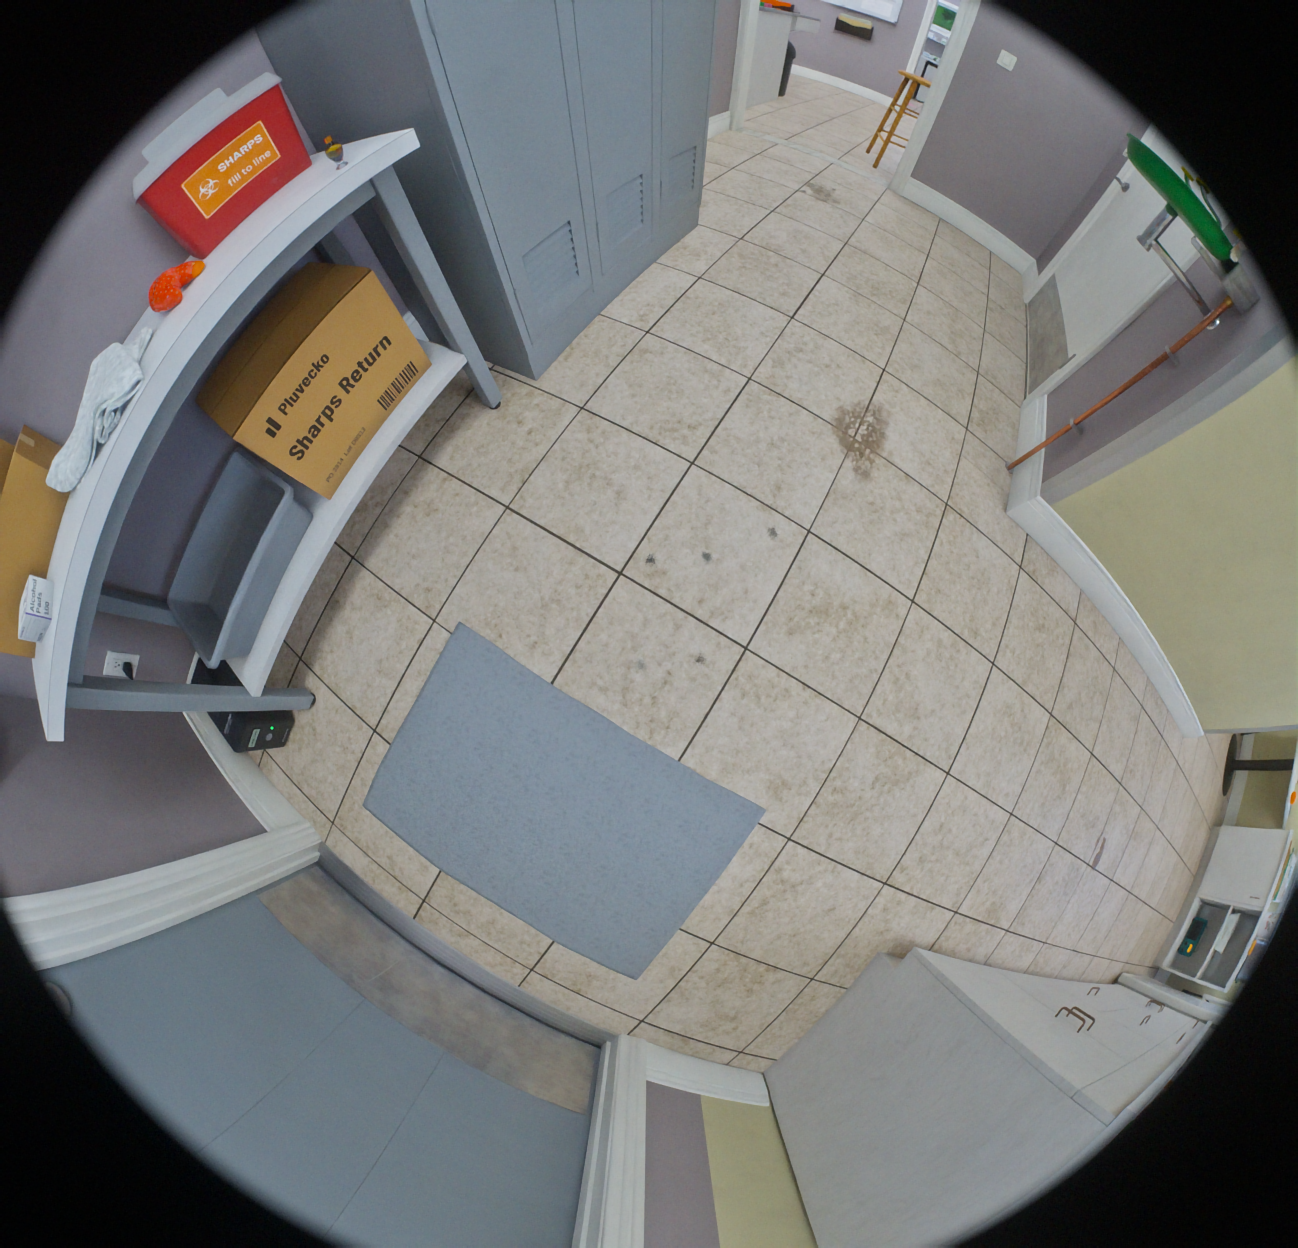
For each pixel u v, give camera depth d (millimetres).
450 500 979
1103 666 892
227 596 703
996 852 824
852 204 1196
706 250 1112
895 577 940
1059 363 824
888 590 936
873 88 1520
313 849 819
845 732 889
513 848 853
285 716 863
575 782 876
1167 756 819
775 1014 774
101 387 172
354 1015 480
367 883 835
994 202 923
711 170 1221
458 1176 212
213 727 829
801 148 1300
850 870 838
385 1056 426
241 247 240
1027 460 915
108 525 252
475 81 253
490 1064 551
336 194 275
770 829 861
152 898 284
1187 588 535
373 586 950
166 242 200
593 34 257
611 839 856
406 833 855
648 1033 772
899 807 858
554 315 897
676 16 263
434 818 862
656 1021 779
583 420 1006
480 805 868
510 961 810
